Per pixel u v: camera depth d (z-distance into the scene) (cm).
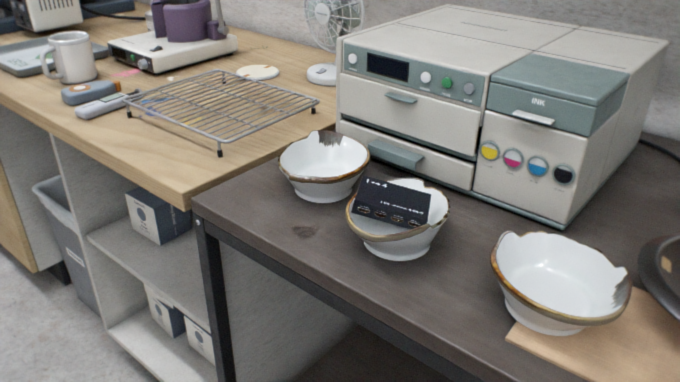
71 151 124.7
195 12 130.1
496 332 57.0
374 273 65.2
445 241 70.9
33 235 168.4
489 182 76.8
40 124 108.1
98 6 173.5
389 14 128.3
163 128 100.8
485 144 74.8
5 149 153.5
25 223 165.1
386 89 81.5
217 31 133.3
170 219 130.5
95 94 111.4
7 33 156.3
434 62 75.2
